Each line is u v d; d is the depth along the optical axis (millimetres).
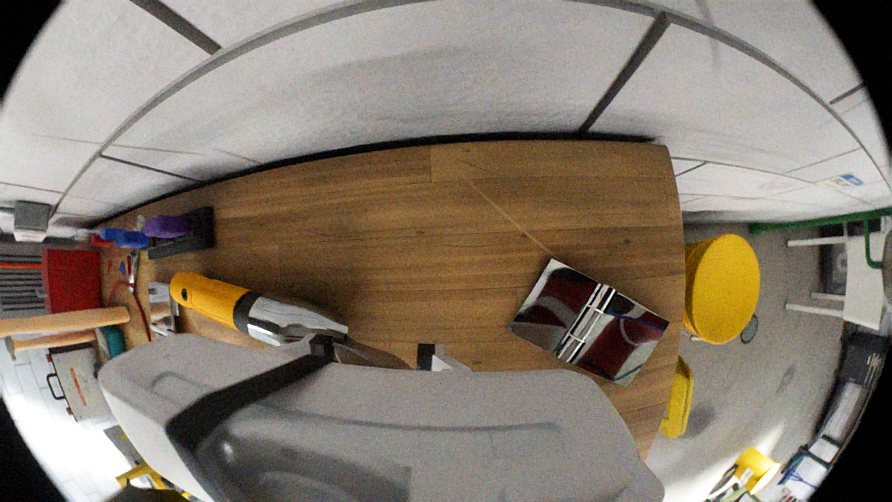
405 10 83
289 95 137
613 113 166
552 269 193
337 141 217
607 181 194
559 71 125
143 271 267
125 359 57
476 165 209
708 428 831
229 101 126
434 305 209
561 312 186
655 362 182
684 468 824
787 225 594
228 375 81
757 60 53
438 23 92
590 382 96
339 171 224
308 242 225
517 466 54
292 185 230
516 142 205
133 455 532
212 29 65
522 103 166
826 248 613
